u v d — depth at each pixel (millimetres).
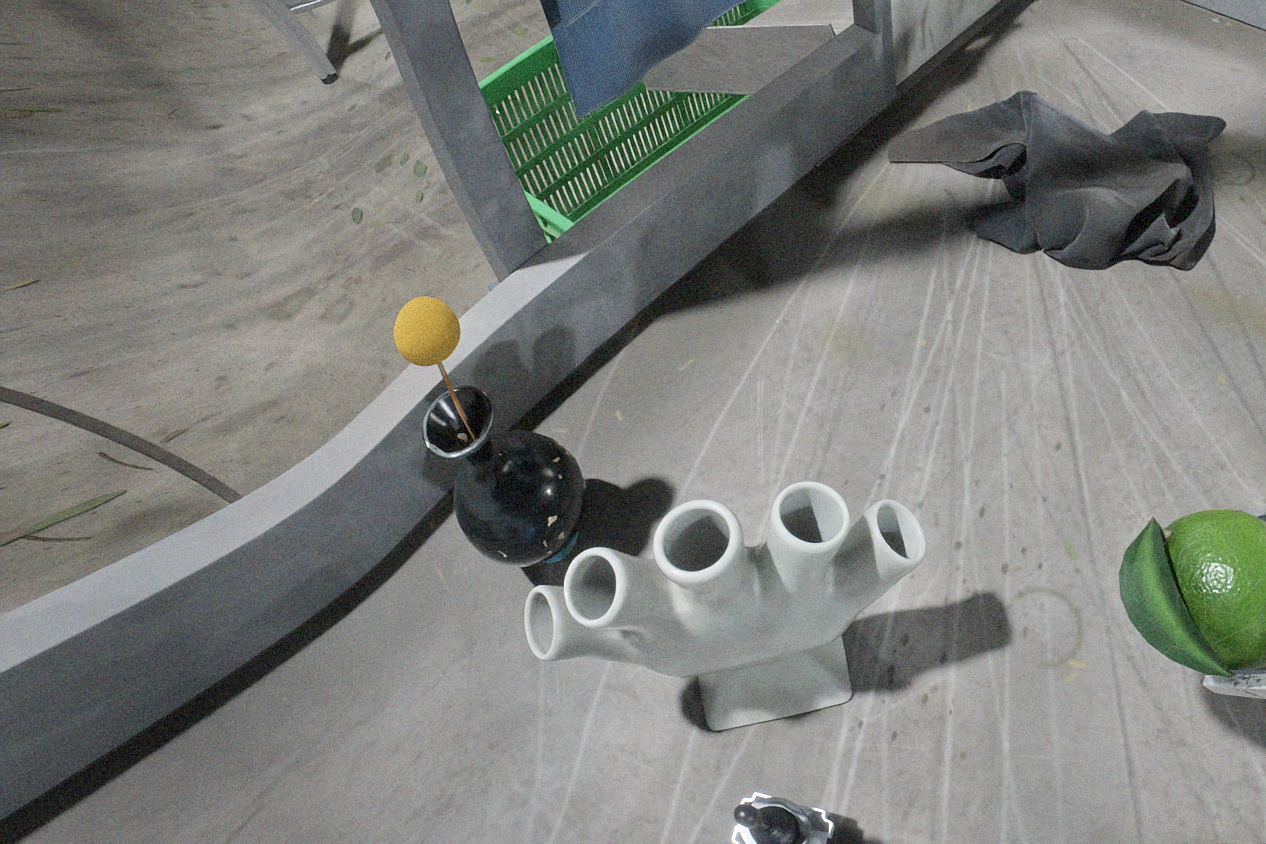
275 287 1372
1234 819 347
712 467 456
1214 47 757
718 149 527
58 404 1221
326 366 1266
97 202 1496
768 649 325
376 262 1430
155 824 339
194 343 1287
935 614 410
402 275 1414
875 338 520
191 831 336
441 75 359
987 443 475
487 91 998
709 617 293
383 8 323
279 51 1877
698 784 346
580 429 466
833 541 286
